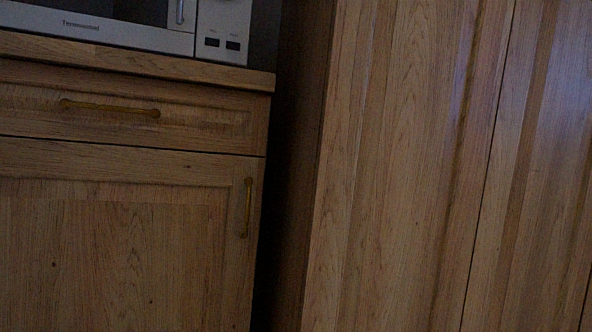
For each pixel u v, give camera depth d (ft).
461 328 2.119
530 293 2.254
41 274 1.903
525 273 2.215
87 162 1.887
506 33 1.905
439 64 1.816
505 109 1.978
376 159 1.790
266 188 3.512
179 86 1.966
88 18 1.819
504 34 1.903
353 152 1.741
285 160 2.580
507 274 2.177
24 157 1.800
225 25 2.017
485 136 1.964
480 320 2.155
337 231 1.779
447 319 2.076
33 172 1.821
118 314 2.051
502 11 1.877
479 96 1.913
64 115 1.847
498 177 2.034
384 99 1.755
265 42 3.473
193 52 1.996
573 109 2.133
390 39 1.720
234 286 2.229
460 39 1.834
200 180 2.074
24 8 1.735
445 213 1.992
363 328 1.915
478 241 2.059
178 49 1.964
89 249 1.955
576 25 2.045
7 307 1.879
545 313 2.322
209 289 2.199
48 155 1.830
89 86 1.839
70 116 1.855
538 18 1.953
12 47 1.641
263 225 3.517
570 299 2.368
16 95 1.756
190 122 2.022
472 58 1.883
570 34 2.042
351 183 1.763
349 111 1.704
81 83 1.827
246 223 2.044
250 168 2.150
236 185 2.140
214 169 2.088
